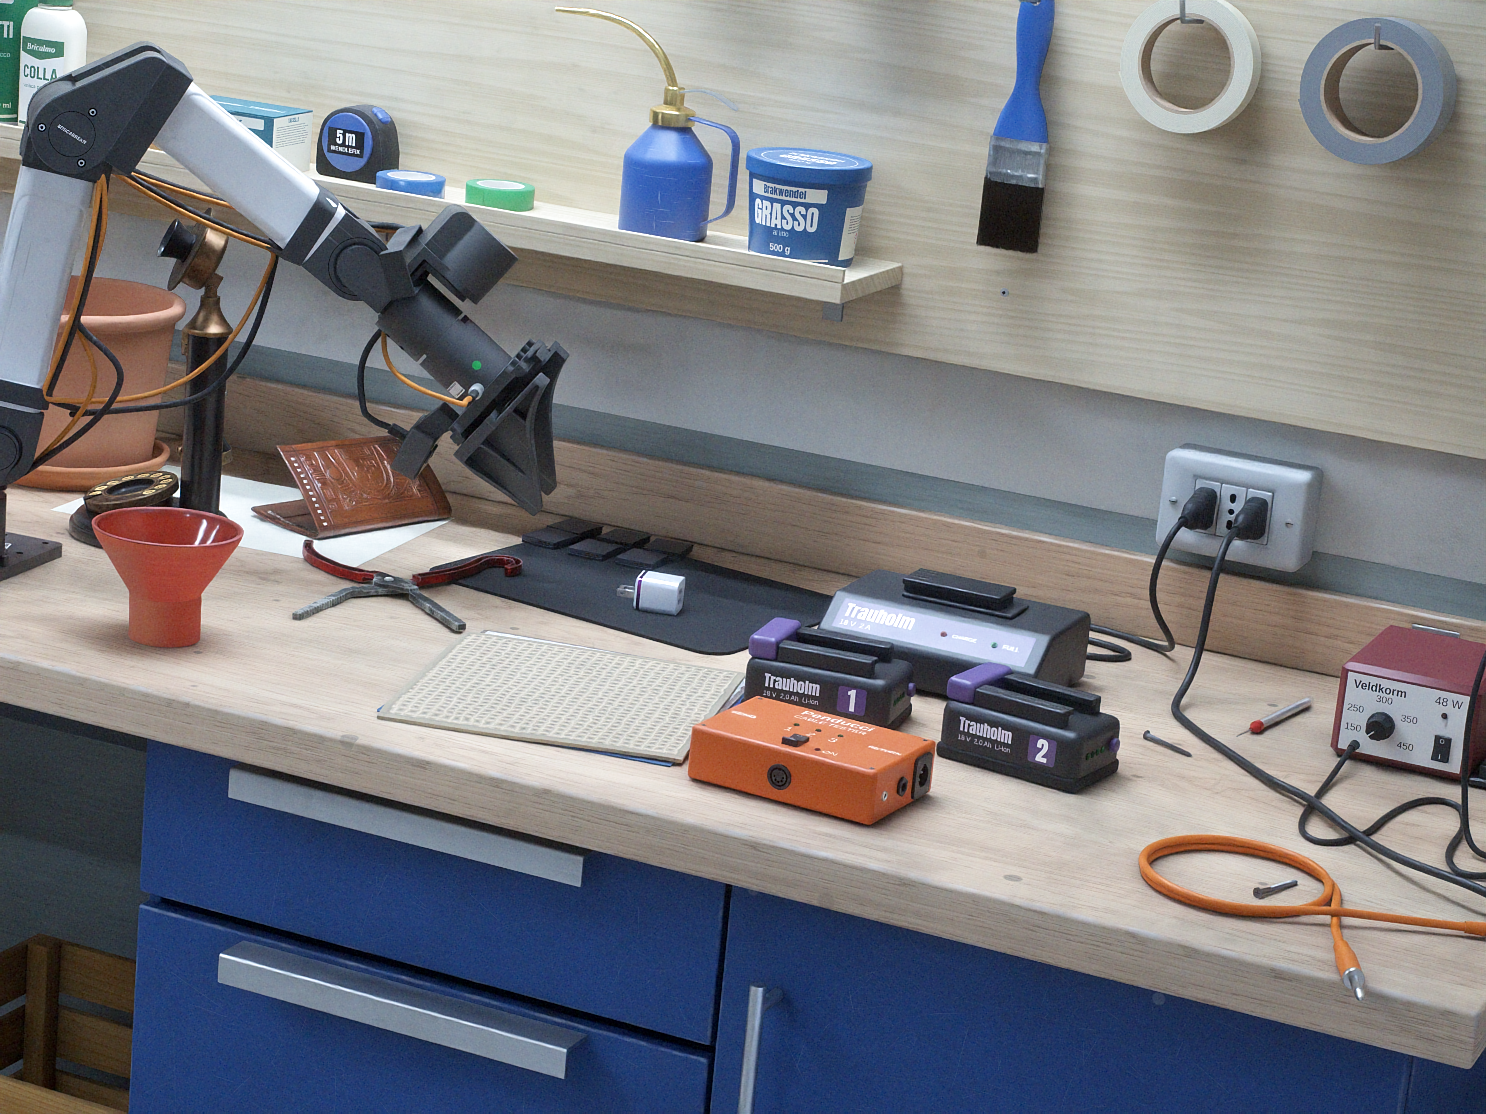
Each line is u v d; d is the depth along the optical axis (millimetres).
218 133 2716
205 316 2901
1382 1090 2259
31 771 3493
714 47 2976
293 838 2587
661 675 2674
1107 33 2825
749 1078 2411
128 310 3184
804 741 2425
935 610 2725
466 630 2766
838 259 2880
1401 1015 2179
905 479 3018
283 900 2603
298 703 2542
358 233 2756
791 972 2429
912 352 2955
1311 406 2815
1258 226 2804
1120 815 2468
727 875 2366
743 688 2670
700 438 3095
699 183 2927
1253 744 2665
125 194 3264
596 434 3139
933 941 2377
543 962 2515
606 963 2493
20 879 3527
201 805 2617
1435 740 2611
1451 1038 2168
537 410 2861
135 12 3219
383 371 3221
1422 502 2827
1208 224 2821
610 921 2484
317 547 2966
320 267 2756
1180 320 2848
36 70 3154
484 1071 2557
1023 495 2974
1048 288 2891
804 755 2403
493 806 2435
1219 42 2787
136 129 2679
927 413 2998
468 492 3187
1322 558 2871
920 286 2940
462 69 3085
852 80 2928
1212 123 2764
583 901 2490
